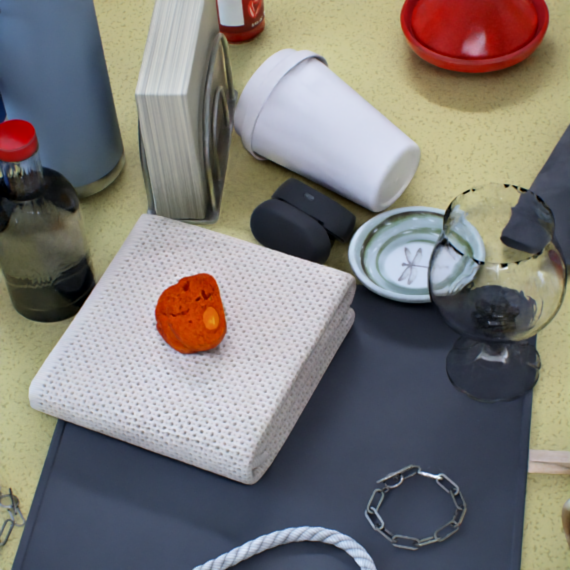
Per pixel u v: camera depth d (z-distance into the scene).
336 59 1.327
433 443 1.058
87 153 1.199
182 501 1.041
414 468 1.046
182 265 1.116
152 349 1.071
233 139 1.271
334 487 1.040
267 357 1.057
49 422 1.095
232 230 1.204
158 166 1.170
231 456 1.017
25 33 1.108
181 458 1.039
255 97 1.185
